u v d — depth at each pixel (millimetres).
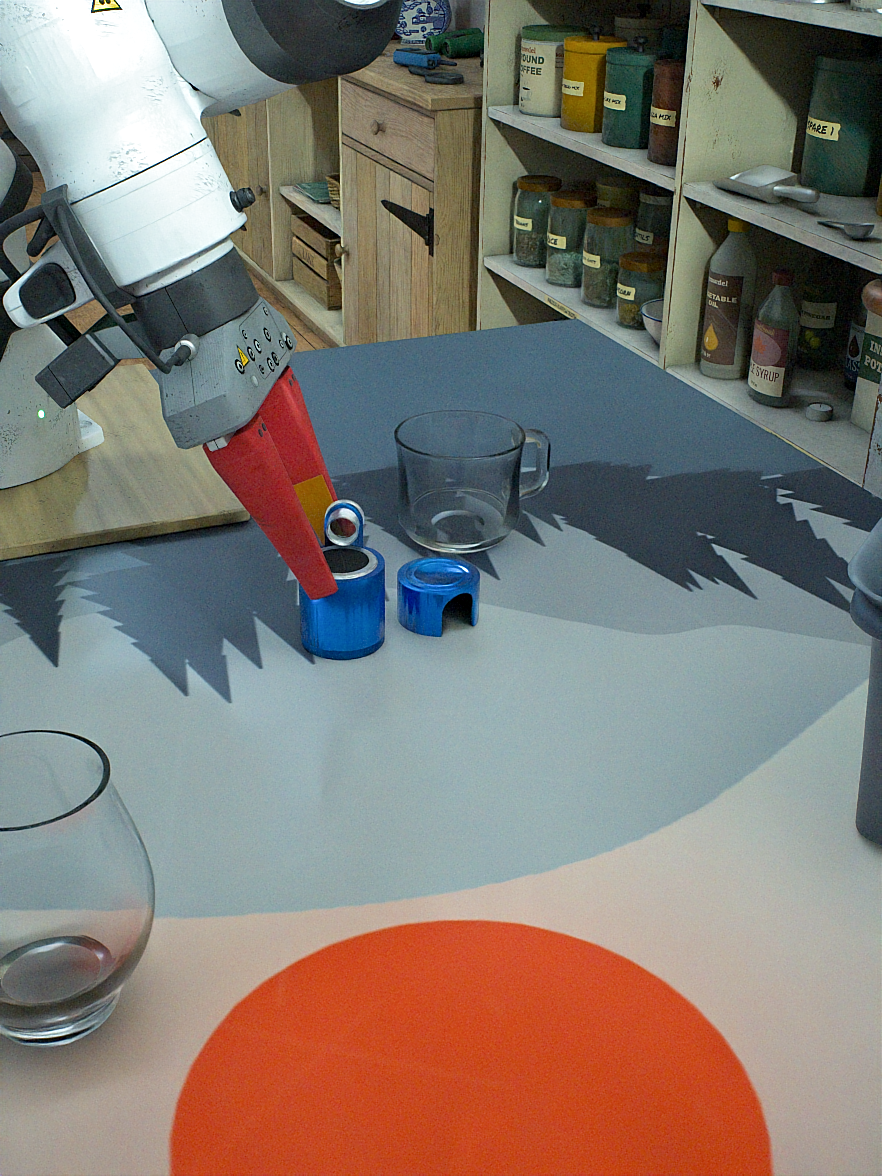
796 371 2333
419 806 694
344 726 756
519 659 820
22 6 656
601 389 1226
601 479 1053
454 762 728
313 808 692
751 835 678
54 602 873
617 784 713
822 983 590
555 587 900
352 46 680
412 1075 543
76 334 776
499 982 588
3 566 914
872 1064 552
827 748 744
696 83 2141
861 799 662
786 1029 567
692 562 934
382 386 1225
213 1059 549
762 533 975
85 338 748
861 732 758
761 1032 566
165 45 717
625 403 1196
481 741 745
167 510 968
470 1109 529
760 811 695
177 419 710
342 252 3581
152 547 942
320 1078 541
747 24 2130
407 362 1282
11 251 957
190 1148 512
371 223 3402
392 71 3208
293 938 610
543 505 1010
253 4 655
